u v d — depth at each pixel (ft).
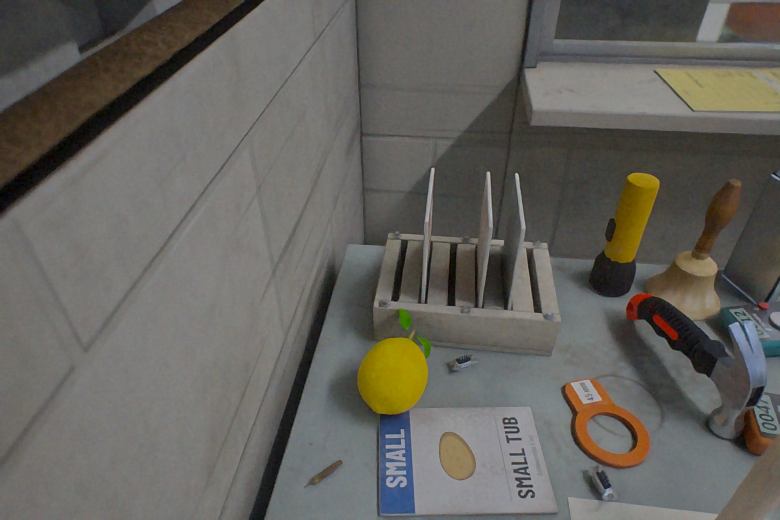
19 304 0.646
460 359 1.852
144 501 0.966
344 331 2.013
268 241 1.550
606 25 3.209
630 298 2.129
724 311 1.963
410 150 3.024
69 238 0.724
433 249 2.119
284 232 1.700
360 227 3.240
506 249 1.978
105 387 0.827
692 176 2.897
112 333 0.835
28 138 0.770
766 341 1.834
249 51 1.308
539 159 2.953
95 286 0.786
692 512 1.458
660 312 1.821
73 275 0.737
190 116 1.036
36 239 0.666
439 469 1.557
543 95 2.362
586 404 1.718
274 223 1.593
